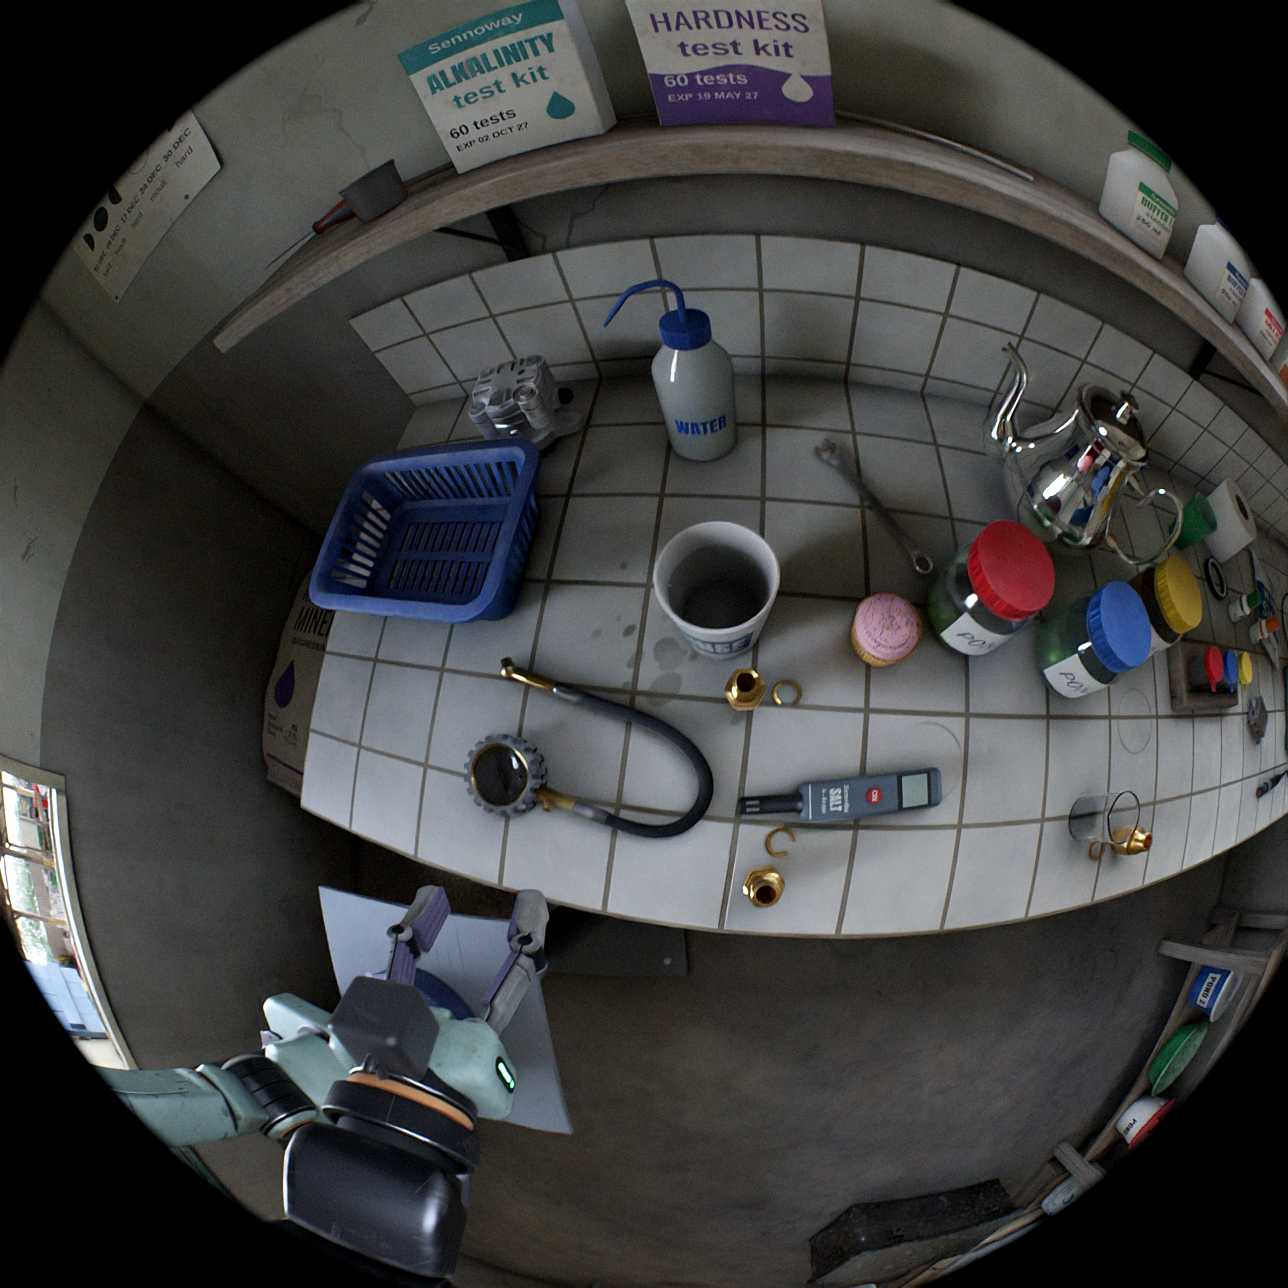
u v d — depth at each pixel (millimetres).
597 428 514
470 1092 75
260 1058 153
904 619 338
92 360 225
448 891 1206
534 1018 388
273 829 939
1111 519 281
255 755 910
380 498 496
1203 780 246
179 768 650
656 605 437
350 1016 73
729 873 357
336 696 475
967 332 349
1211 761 247
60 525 284
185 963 477
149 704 577
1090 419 231
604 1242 562
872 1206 484
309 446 700
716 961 1038
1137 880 248
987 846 317
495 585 374
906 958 937
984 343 353
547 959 677
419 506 524
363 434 678
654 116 171
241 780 851
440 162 227
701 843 369
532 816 399
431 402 594
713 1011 988
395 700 457
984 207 112
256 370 470
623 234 337
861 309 372
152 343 304
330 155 170
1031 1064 641
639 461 489
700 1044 956
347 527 457
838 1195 580
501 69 94
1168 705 294
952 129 130
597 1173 780
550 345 489
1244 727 229
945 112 114
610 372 532
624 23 89
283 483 831
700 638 335
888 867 333
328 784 444
